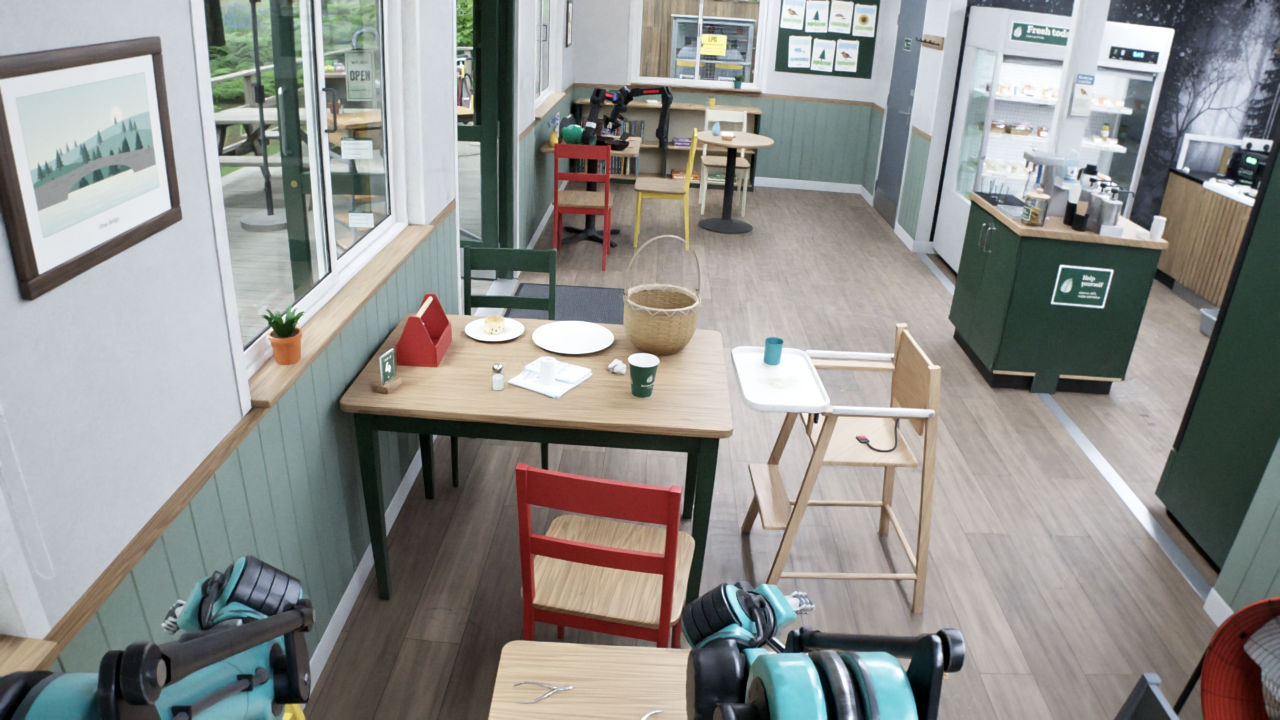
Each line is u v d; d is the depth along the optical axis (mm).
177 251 1525
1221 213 5500
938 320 5256
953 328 5141
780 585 2851
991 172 5805
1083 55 3909
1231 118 5985
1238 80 5861
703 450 2367
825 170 8428
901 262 6366
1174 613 2712
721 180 8270
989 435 3882
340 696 2298
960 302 4797
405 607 2666
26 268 1087
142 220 1376
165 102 1400
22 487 1127
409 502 3211
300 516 2200
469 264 3341
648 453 3629
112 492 1355
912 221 6670
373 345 2748
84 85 1180
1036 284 4078
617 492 1830
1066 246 3984
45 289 1131
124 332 1371
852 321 5164
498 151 5236
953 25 5891
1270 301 2691
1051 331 4177
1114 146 5710
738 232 6849
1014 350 4236
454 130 3615
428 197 3306
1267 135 6013
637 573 2183
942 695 2384
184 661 338
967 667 2490
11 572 1098
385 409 2338
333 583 2471
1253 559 2510
